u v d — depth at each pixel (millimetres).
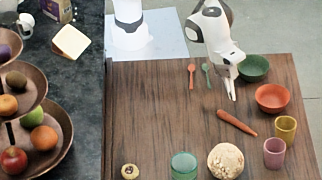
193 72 3127
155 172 2769
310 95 3805
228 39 2729
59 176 2308
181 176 2635
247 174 2748
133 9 3289
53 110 2418
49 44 2731
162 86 3076
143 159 2813
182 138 2879
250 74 3104
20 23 2655
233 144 2850
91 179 2296
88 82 2588
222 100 3011
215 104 2997
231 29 4174
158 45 3435
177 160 2696
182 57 3374
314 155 2800
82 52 2695
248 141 2858
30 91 2237
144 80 3104
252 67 3121
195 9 2800
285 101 2962
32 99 2213
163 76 3117
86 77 2606
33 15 2848
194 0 4361
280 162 2734
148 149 2846
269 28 4170
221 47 2721
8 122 2277
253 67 3120
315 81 3872
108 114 2947
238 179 2734
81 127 2445
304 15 4237
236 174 2678
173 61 3177
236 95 3028
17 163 2222
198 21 2735
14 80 2211
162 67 3154
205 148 2841
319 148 3563
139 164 2797
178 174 2633
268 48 4057
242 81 3082
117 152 2841
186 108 2987
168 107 2994
